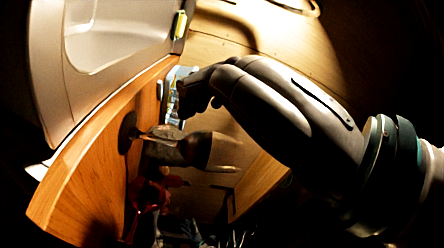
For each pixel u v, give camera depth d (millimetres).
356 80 524
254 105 60
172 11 319
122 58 189
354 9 299
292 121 54
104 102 185
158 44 326
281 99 59
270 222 1723
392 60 382
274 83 66
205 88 84
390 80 466
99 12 268
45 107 71
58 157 96
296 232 2709
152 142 331
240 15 416
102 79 155
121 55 192
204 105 163
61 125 98
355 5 283
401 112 807
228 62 87
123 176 243
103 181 164
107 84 172
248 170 925
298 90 62
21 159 66
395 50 332
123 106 192
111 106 181
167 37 371
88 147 122
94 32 283
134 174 314
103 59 162
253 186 807
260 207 1348
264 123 58
